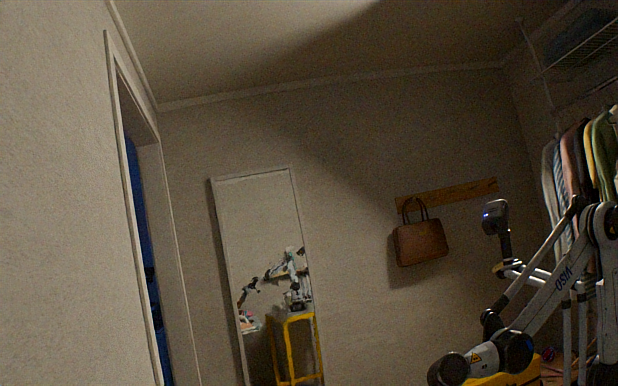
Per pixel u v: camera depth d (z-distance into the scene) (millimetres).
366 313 2084
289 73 2157
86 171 779
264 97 2282
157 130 2263
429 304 2054
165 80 2030
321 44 1858
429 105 2195
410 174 2157
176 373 1986
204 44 1734
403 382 2009
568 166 1258
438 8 1553
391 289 2088
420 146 2171
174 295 2038
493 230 802
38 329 454
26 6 568
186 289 2185
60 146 652
